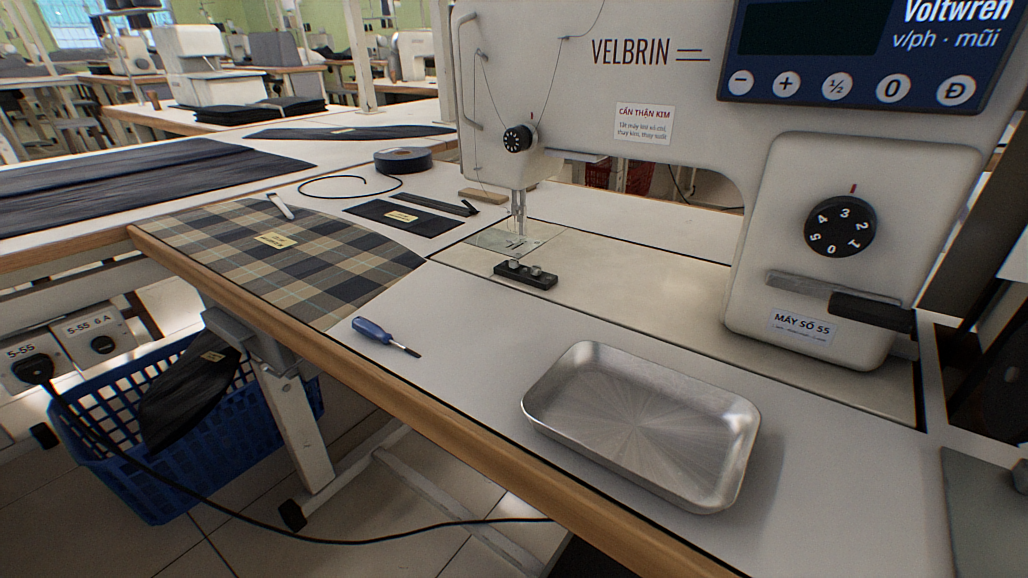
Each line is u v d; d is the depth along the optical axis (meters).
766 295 0.353
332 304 0.446
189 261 0.543
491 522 0.961
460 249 0.559
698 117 0.336
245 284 0.485
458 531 1.009
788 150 0.303
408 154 0.889
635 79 0.351
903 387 0.330
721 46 0.308
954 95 0.234
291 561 0.958
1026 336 0.266
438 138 1.173
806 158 0.299
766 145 0.318
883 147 0.275
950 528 0.234
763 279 0.349
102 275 0.659
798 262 0.329
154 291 2.009
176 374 1.092
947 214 0.270
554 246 0.562
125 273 0.681
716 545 0.231
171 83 1.769
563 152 0.428
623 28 0.340
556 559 0.868
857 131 0.284
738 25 0.279
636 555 0.247
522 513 1.044
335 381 1.459
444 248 0.567
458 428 0.308
